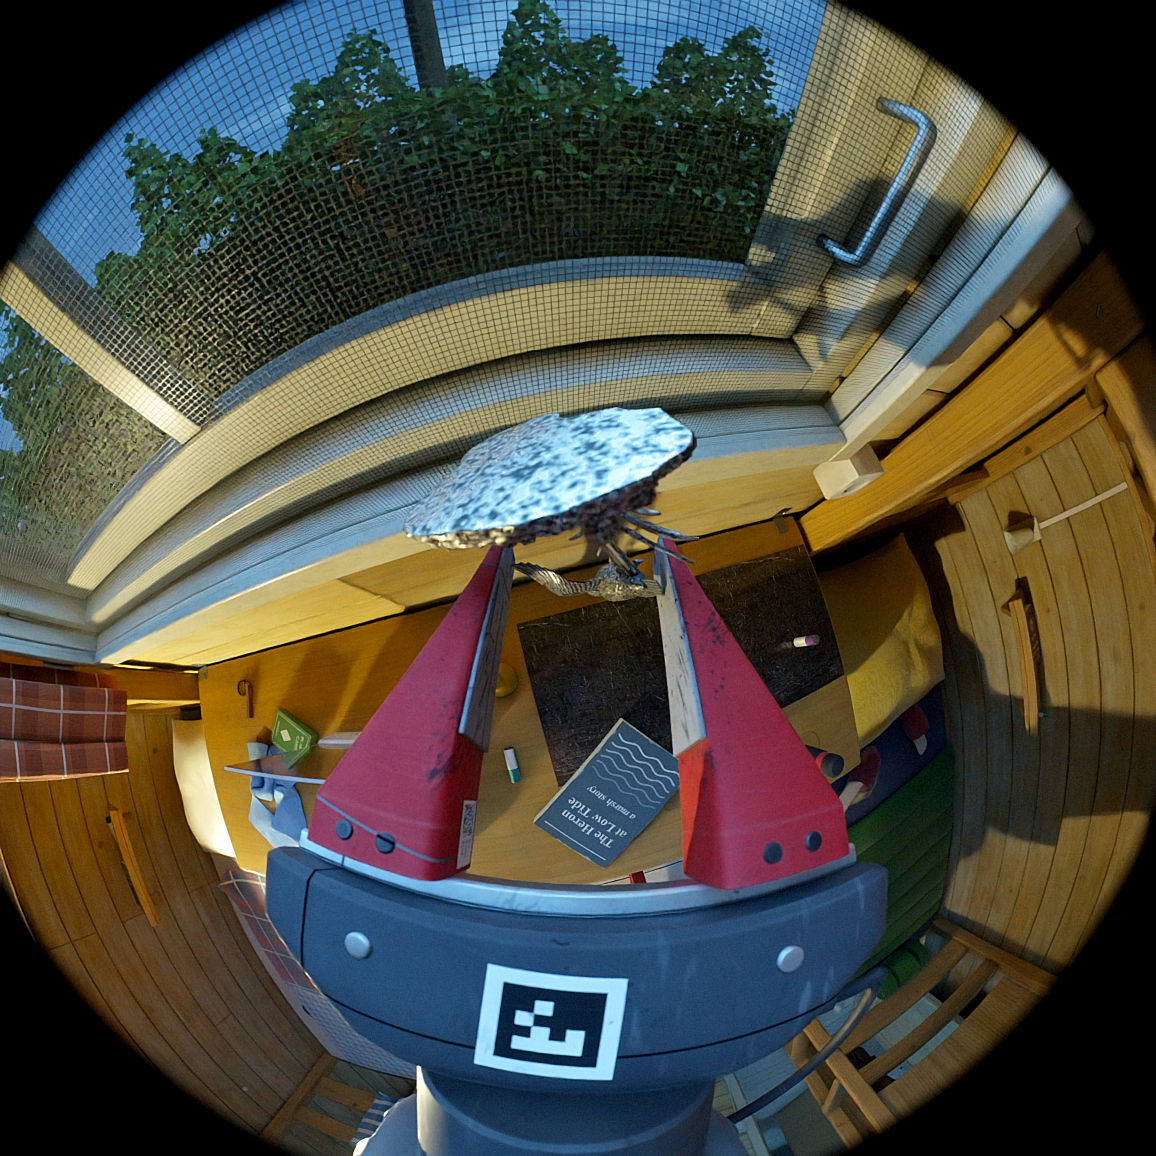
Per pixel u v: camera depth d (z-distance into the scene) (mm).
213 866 554
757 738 61
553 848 366
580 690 423
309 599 310
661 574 109
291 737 387
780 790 51
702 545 471
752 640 431
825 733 388
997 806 343
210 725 403
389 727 65
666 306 139
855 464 258
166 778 569
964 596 616
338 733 398
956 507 598
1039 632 314
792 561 459
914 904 413
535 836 371
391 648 443
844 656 628
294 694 425
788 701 405
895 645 595
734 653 77
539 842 368
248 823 353
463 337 136
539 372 157
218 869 540
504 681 384
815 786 50
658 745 385
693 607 89
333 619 403
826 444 174
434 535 77
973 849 373
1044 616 297
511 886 50
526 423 98
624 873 351
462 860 58
